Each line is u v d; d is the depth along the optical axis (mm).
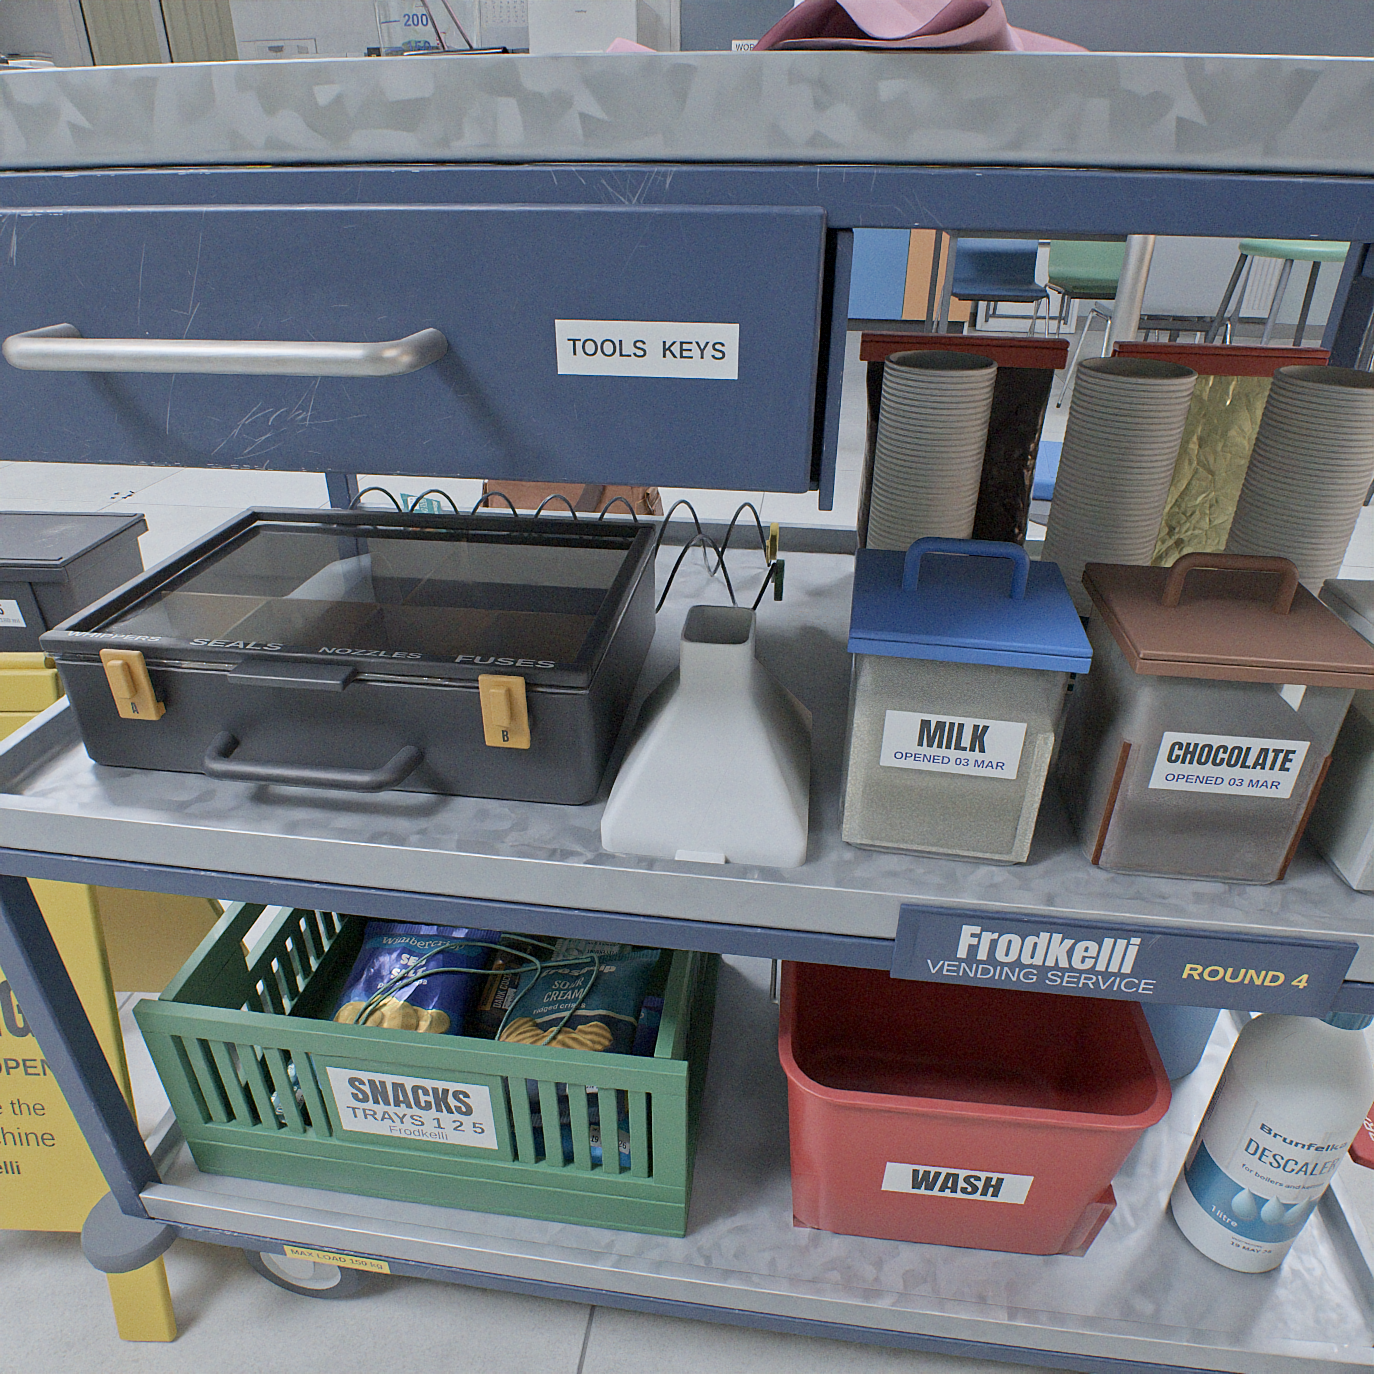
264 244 360
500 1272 696
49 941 613
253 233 358
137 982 1012
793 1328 679
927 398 600
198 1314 846
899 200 326
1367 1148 836
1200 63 295
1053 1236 682
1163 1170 762
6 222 368
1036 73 303
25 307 384
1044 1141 619
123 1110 694
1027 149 314
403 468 396
